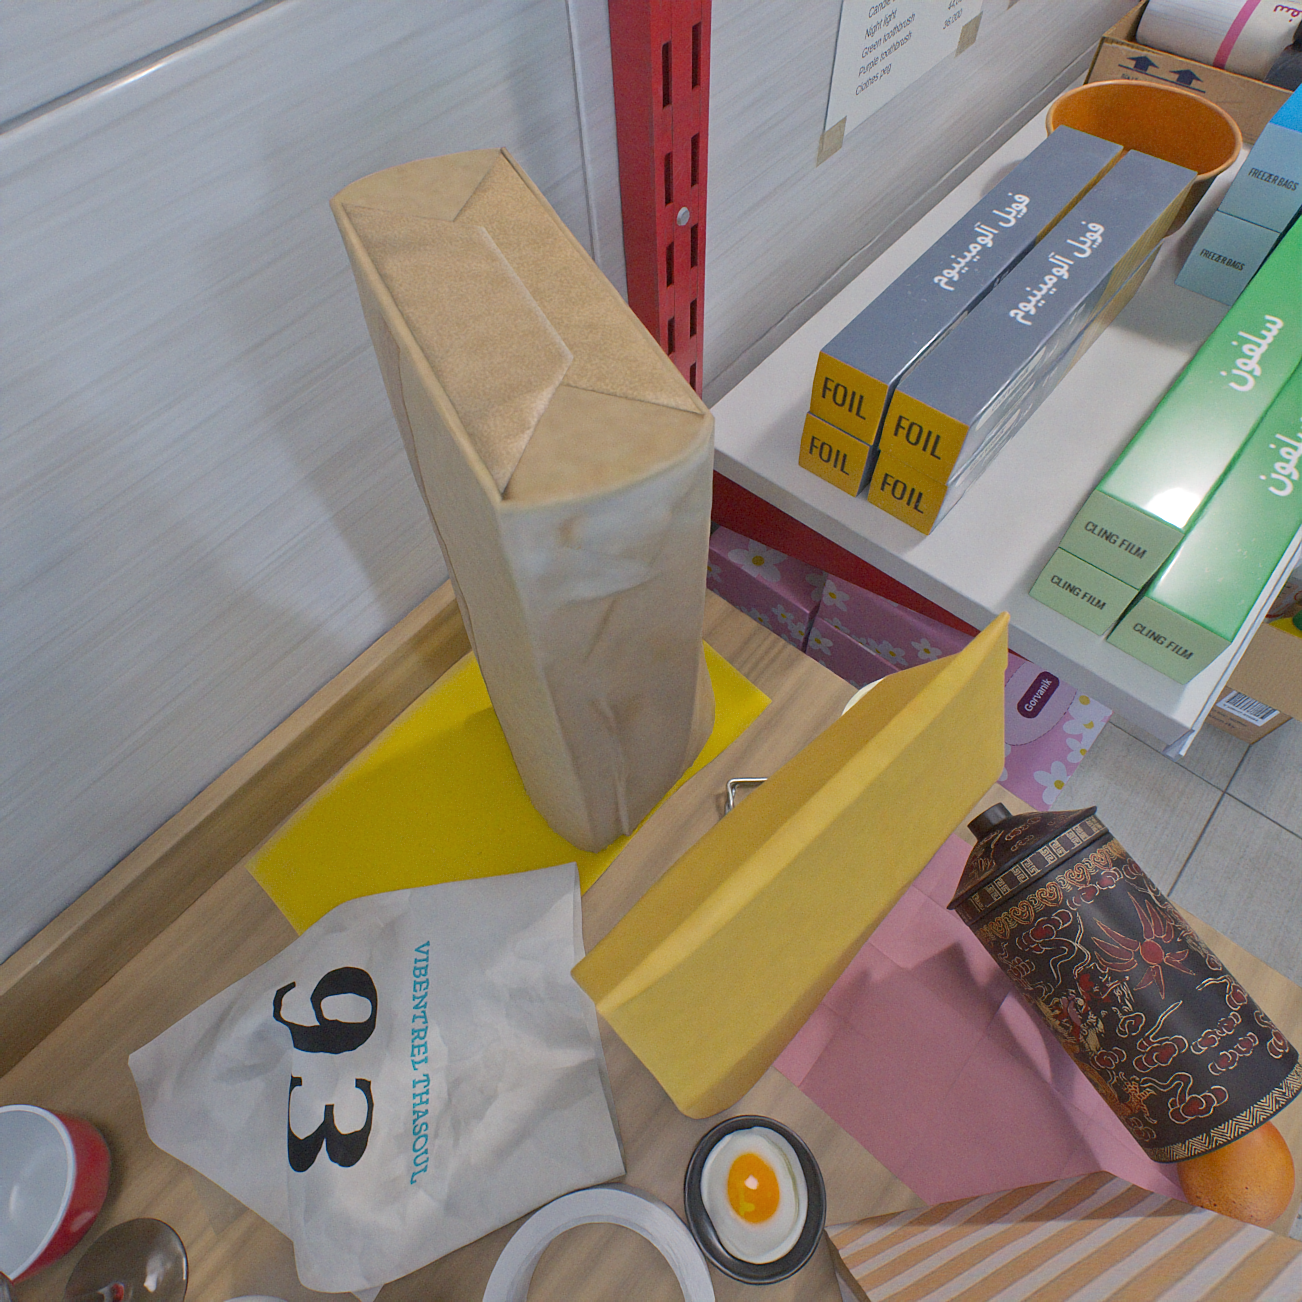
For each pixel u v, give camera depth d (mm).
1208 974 340
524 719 356
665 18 371
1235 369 473
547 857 487
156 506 341
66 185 257
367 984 434
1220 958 449
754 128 510
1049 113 684
